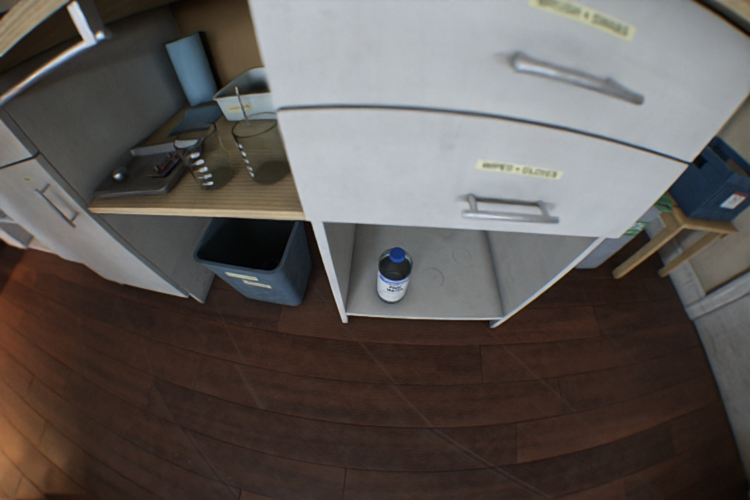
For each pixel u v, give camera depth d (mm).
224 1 495
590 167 222
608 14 107
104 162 422
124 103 445
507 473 487
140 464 476
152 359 700
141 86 482
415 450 559
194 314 815
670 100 136
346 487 501
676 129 154
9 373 542
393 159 254
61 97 285
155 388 639
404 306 722
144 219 566
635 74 133
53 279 884
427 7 138
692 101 126
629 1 93
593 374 619
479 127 212
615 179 226
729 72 90
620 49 123
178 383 659
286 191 377
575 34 127
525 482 461
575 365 650
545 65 131
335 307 837
